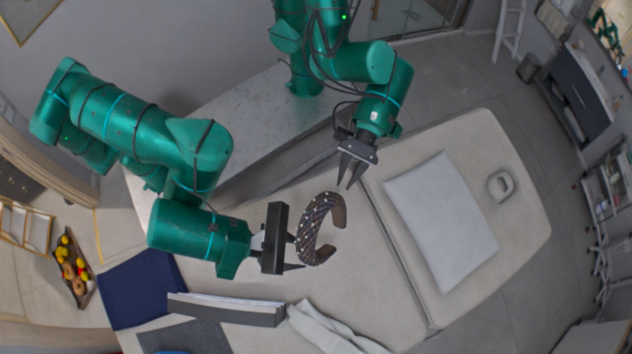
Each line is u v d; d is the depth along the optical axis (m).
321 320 0.757
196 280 0.864
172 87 1.469
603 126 0.977
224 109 1.205
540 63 1.684
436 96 1.855
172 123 0.433
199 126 0.455
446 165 0.918
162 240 0.441
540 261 1.390
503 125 1.768
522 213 0.904
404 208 0.880
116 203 1.629
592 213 1.305
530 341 1.178
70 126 0.450
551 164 1.644
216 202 1.619
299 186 0.985
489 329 1.273
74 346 0.722
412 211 0.866
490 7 1.771
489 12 1.840
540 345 1.142
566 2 0.929
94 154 0.628
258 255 0.554
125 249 1.515
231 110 1.201
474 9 1.806
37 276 1.379
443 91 1.872
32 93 0.793
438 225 0.828
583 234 1.405
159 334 0.783
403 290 0.845
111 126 0.389
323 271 0.871
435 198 0.863
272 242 0.456
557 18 1.168
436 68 1.955
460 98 1.851
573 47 1.058
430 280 0.848
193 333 0.792
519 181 0.955
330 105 1.193
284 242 0.469
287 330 0.804
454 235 0.816
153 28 1.055
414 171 0.922
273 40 0.874
